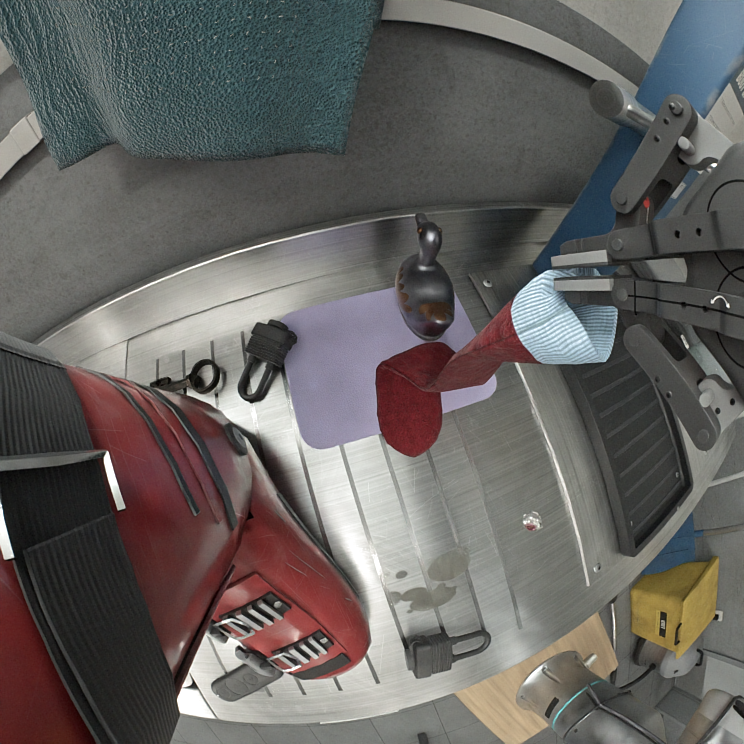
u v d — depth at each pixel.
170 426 0.117
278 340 0.311
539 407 0.319
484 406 0.325
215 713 0.163
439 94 0.199
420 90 0.193
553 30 0.101
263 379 0.314
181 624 0.058
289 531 0.202
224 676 0.189
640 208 0.065
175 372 0.331
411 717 0.676
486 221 0.359
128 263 0.268
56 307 0.253
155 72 0.069
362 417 0.315
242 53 0.080
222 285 0.333
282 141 0.152
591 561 0.247
